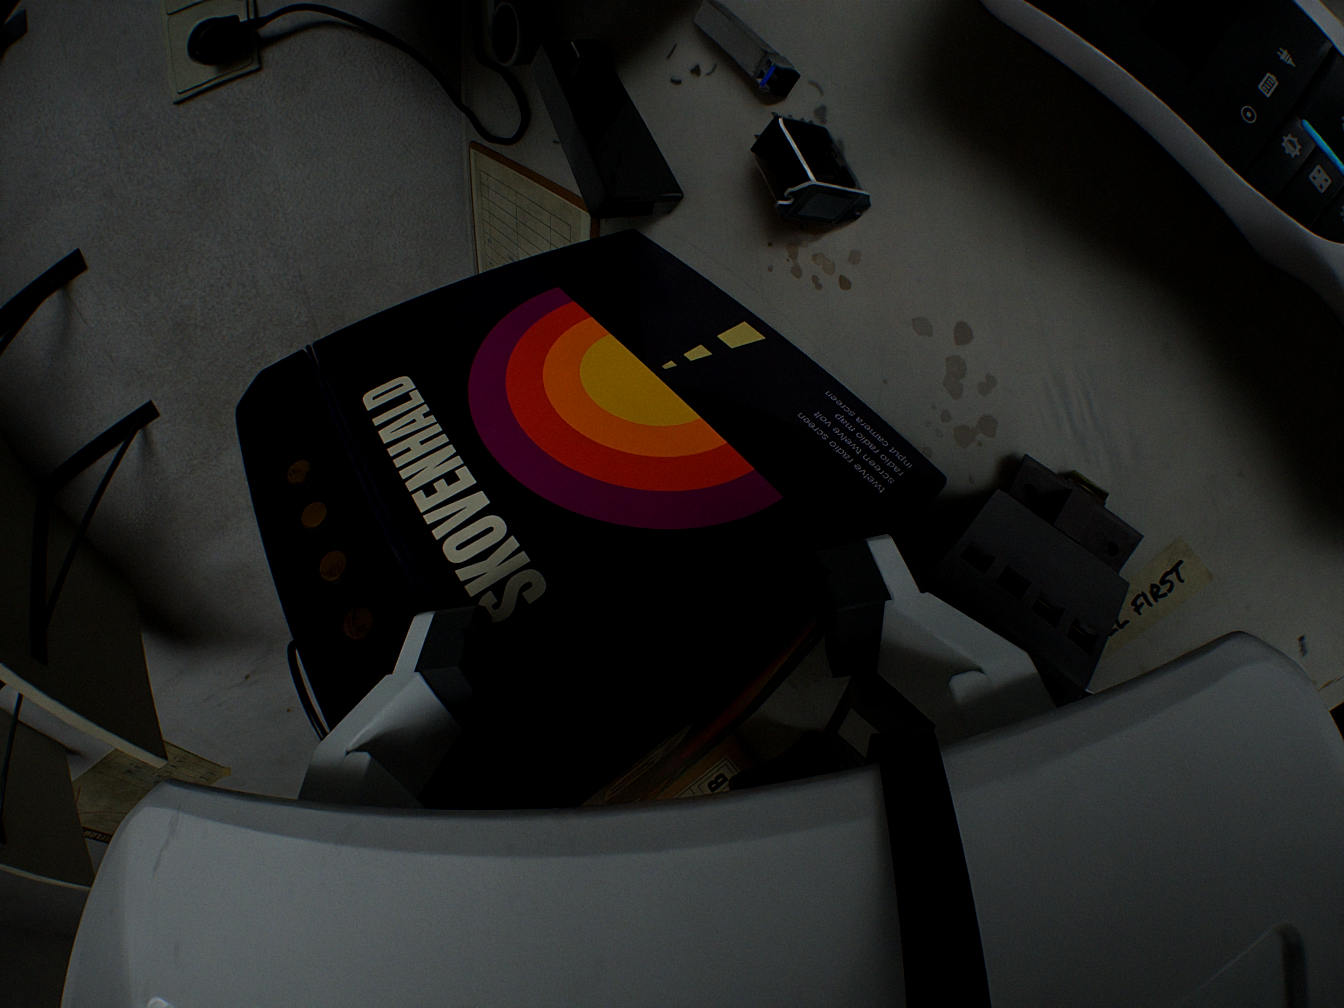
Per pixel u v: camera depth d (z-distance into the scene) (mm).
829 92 171
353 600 148
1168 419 133
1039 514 182
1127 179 109
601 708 145
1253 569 120
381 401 195
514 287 250
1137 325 130
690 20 192
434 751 90
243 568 572
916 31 131
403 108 367
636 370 226
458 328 226
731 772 522
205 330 364
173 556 468
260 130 284
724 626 166
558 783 131
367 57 305
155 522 425
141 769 566
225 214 311
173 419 385
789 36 166
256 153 296
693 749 269
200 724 649
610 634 158
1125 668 181
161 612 489
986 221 155
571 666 151
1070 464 173
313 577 149
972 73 127
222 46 188
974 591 139
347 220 410
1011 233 151
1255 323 94
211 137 253
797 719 433
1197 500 133
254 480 166
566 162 320
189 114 223
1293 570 105
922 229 177
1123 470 155
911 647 80
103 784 495
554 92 233
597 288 258
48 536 269
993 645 69
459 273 552
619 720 144
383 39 301
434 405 198
